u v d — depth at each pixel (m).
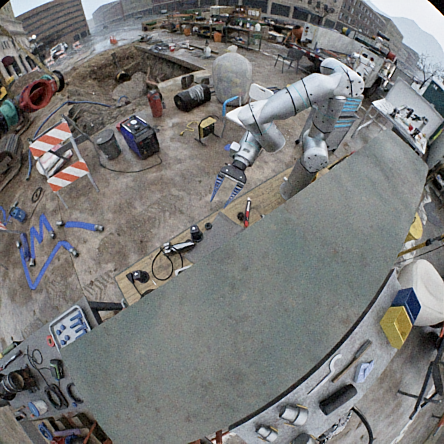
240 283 0.348
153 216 2.005
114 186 2.154
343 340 0.755
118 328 0.313
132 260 1.824
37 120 3.148
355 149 2.553
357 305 0.309
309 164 0.771
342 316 0.304
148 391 0.258
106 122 2.882
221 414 0.237
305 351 0.283
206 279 0.354
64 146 1.928
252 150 0.711
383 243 0.363
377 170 0.473
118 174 2.224
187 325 0.317
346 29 2.687
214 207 2.053
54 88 1.831
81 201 2.079
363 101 3.483
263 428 0.570
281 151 2.397
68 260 1.791
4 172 2.257
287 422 0.606
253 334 0.305
